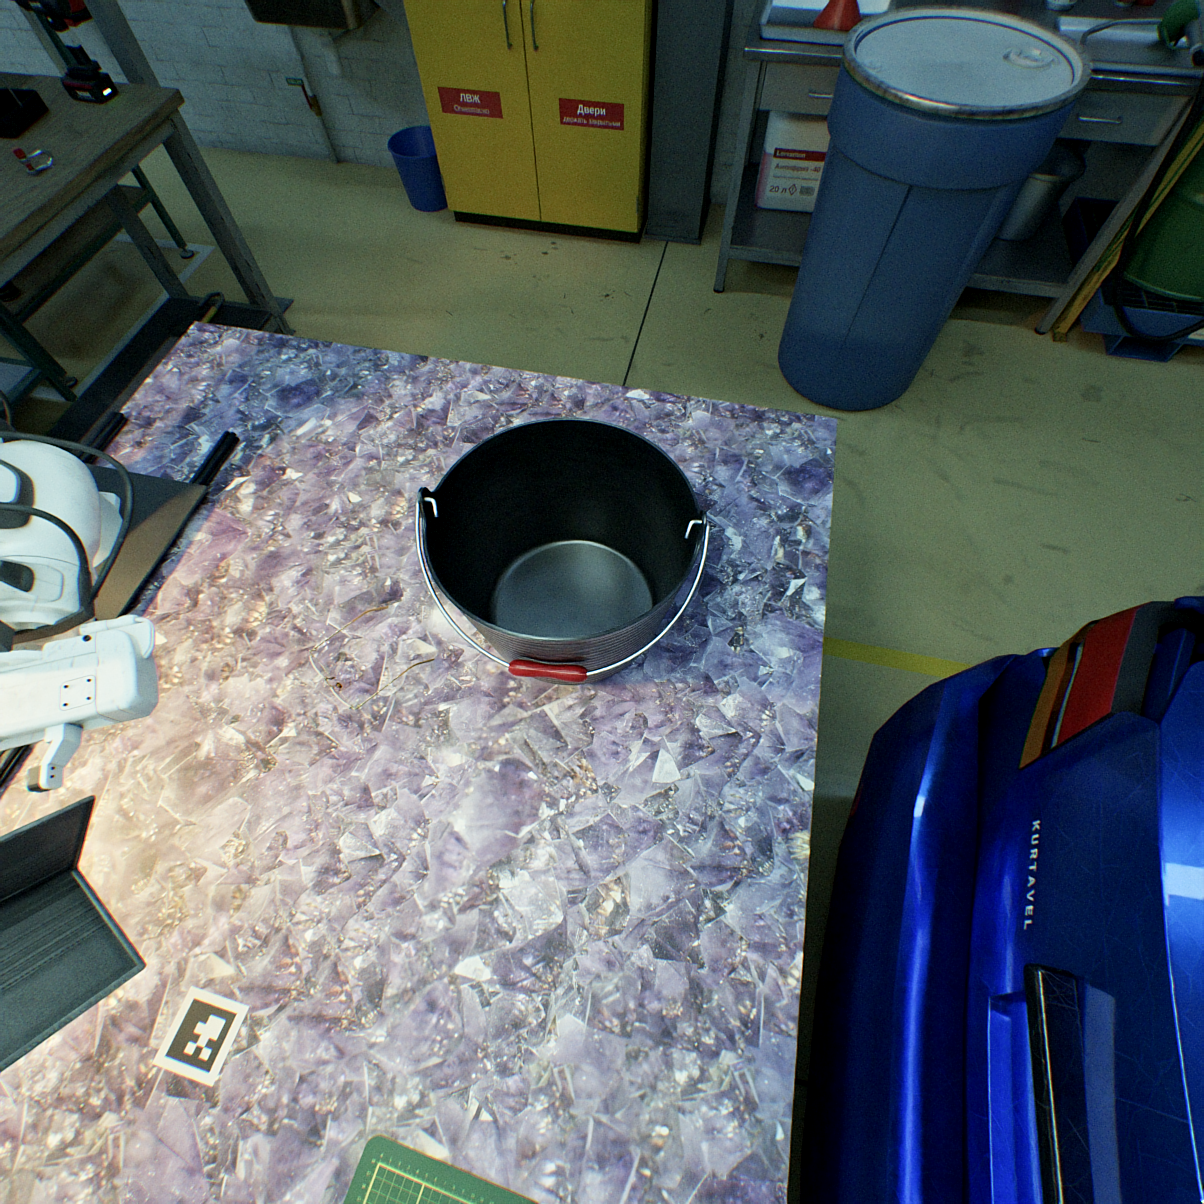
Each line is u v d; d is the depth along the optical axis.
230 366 1.229
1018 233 2.496
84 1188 0.631
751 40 2.010
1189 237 2.207
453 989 0.711
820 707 1.796
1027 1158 0.643
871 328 2.045
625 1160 0.636
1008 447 2.268
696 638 0.923
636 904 0.751
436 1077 0.671
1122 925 0.589
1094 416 2.337
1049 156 2.444
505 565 0.975
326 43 2.609
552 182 2.717
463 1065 0.676
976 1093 0.725
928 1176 0.729
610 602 0.950
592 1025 0.692
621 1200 0.621
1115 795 0.659
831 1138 0.869
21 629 0.546
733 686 0.886
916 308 1.976
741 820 0.796
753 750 0.840
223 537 1.026
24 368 2.257
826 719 1.778
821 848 1.610
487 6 2.247
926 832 0.917
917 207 1.716
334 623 0.945
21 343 2.180
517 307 2.699
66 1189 0.631
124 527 0.568
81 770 0.840
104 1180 0.634
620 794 0.814
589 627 0.930
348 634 0.935
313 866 0.777
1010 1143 0.672
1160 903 0.558
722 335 2.591
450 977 0.717
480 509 0.873
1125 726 0.691
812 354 2.231
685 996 0.704
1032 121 1.516
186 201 3.148
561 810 0.806
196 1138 0.649
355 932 0.740
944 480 2.198
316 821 0.803
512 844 0.786
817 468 1.080
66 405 2.445
